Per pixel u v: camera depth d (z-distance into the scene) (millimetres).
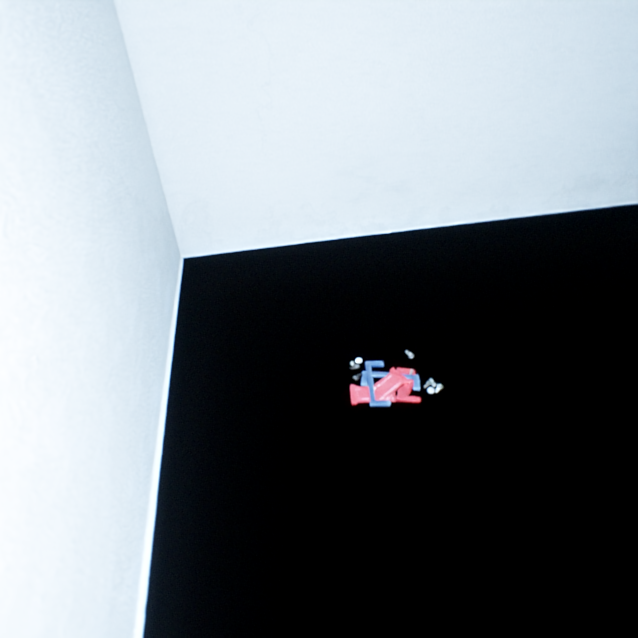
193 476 603
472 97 1051
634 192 1362
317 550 517
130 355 588
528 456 618
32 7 425
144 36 826
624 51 1064
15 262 332
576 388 725
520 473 596
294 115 984
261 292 990
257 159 1028
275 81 930
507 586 479
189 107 923
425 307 929
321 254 1133
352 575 493
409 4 895
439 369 771
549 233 1211
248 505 566
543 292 967
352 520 547
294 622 455
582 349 806
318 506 564
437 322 884
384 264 1084
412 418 682
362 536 530
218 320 905
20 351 321
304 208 1137
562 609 458
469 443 640
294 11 858
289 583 487
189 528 542
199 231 1109
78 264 455
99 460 432
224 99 930
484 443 639
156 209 909
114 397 502
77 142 502
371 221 1208
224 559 510
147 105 902
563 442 636
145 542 524
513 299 946
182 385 751
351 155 1075
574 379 742
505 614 456
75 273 444
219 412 699
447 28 941
